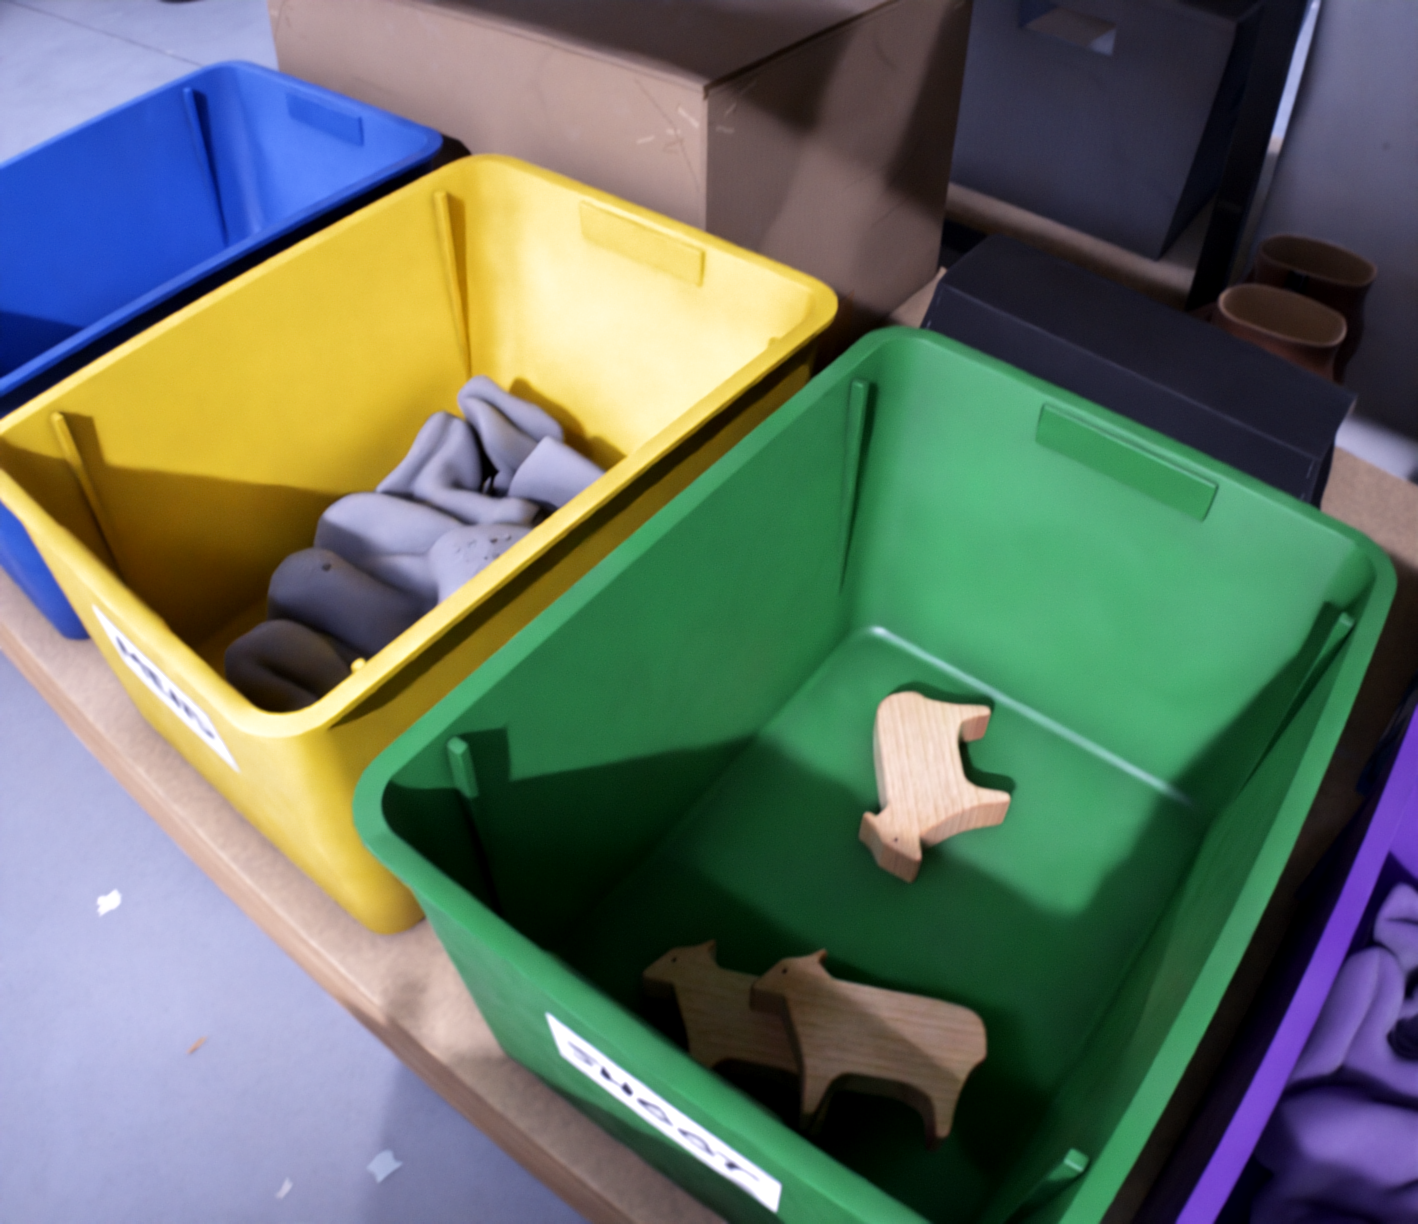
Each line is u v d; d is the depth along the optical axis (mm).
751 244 793
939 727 688
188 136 917
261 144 943
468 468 799
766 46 716
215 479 709
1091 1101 429
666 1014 590
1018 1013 588
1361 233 964
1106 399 653
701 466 623
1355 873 402
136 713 720
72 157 841
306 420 750
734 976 579
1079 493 617
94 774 873
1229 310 786
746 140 730
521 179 763
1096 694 684
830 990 548
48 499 615
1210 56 980
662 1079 356
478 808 480
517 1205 663
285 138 914
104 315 928
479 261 814
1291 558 553
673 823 664
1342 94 904
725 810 677
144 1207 642
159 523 686
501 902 537
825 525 664
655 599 542
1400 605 796
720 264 694
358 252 726
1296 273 784
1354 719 725
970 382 624
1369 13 846
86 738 793
